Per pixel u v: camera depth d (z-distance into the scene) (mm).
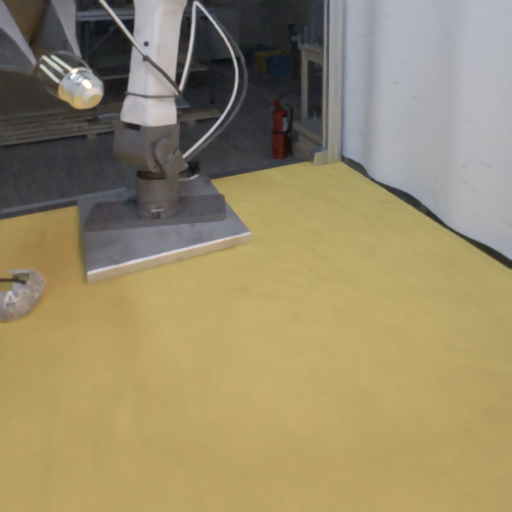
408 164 823
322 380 445
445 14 716
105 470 365
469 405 419
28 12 430
